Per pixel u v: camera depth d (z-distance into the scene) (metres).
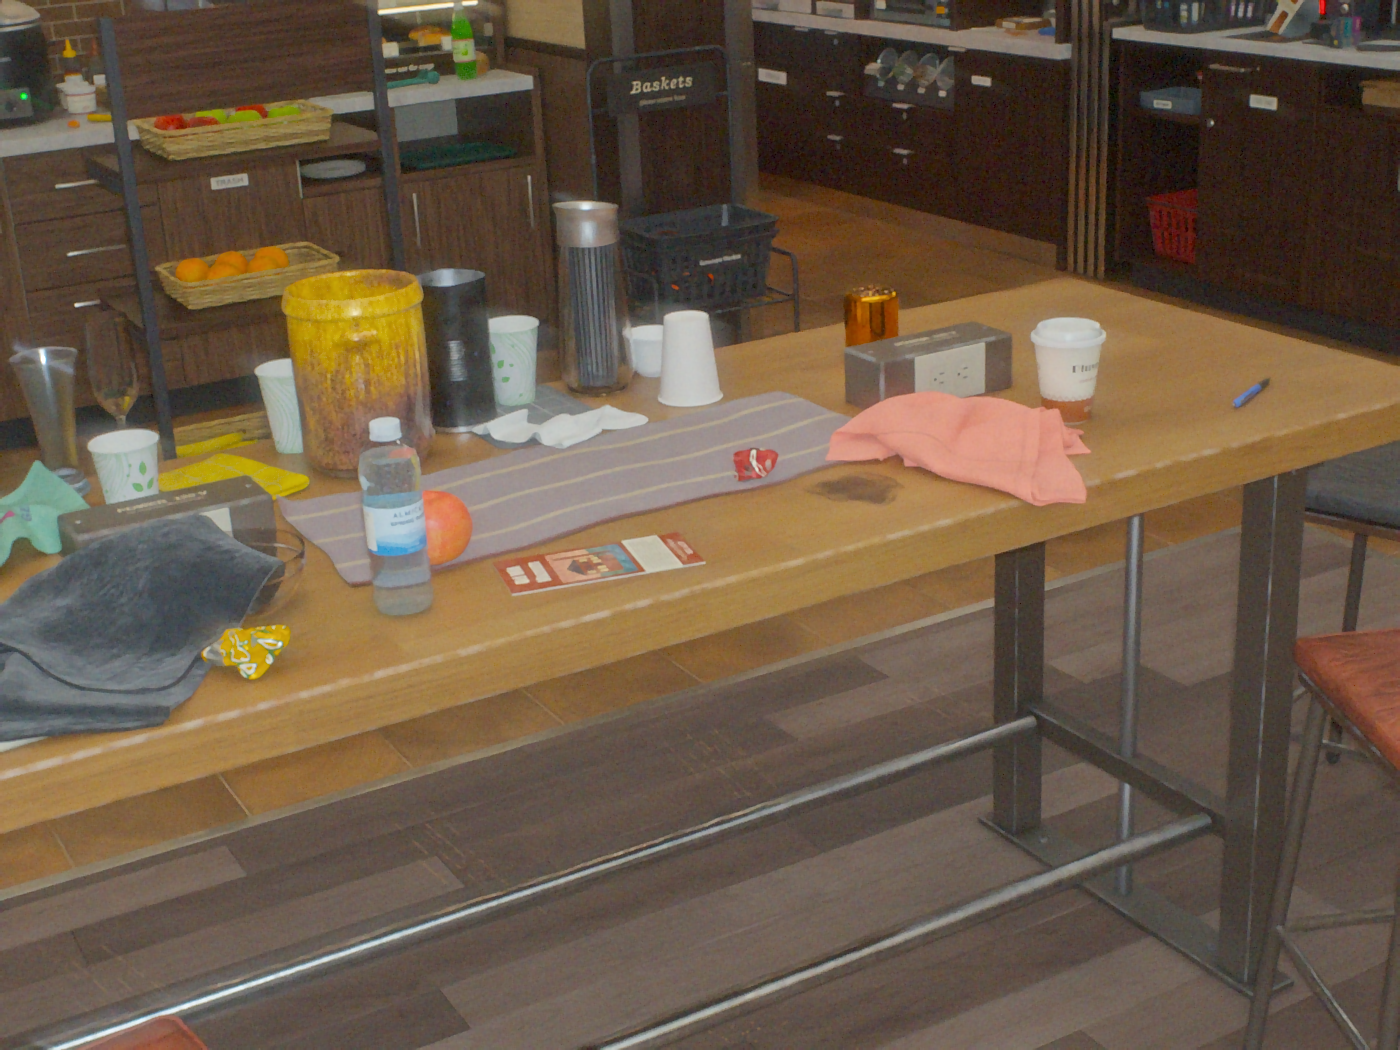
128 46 3.748
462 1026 2.882
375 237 6.021
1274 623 2.662
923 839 3.327
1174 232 6.624
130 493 2.239
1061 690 3.844
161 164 3.891
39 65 5.610
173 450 4.015
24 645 1.893
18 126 5.641
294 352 2.384
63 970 3.076
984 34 7.191
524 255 6.296
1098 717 3.725
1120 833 3.073
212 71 3.843
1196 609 4.182
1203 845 3.261
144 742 1.766
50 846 3.455
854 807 3.443
